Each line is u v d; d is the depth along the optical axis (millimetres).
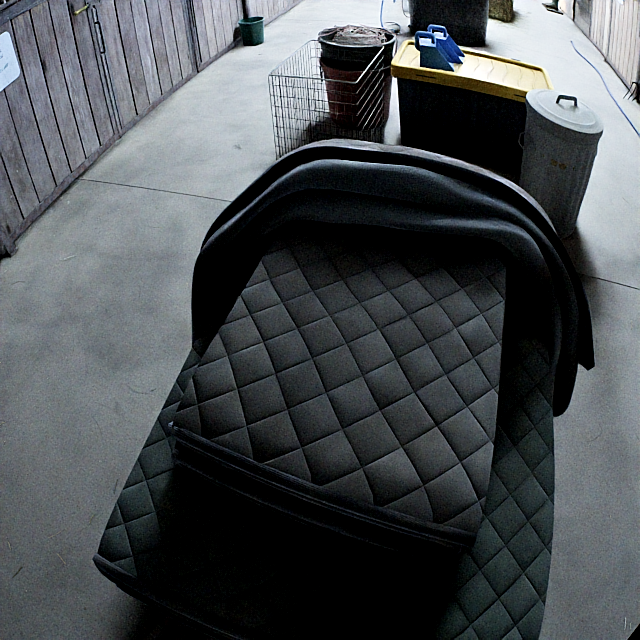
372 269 665
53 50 2416
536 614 370
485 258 647
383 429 476
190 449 542
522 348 660
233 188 2548
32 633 928
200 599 470
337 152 754
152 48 3432
